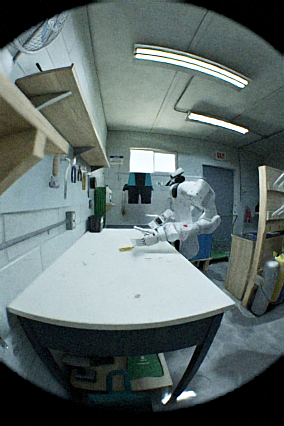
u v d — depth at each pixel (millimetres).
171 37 672
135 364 543
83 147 848
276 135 1860
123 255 767
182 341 326
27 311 260
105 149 2492
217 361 593
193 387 412
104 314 317
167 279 515
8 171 108
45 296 347
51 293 370
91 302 362
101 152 974
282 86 770
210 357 652
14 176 118
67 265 589
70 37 403
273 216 1086
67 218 802
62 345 282
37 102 329
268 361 372
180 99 1568
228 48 638
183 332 324
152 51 809
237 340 743
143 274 558
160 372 477
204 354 339
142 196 2301
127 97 1586
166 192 2720
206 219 960
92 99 1181
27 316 255
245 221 2963
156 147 2672
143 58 911
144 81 1284
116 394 315
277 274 922
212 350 718
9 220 331
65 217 801
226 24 385
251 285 1145
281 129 1611
